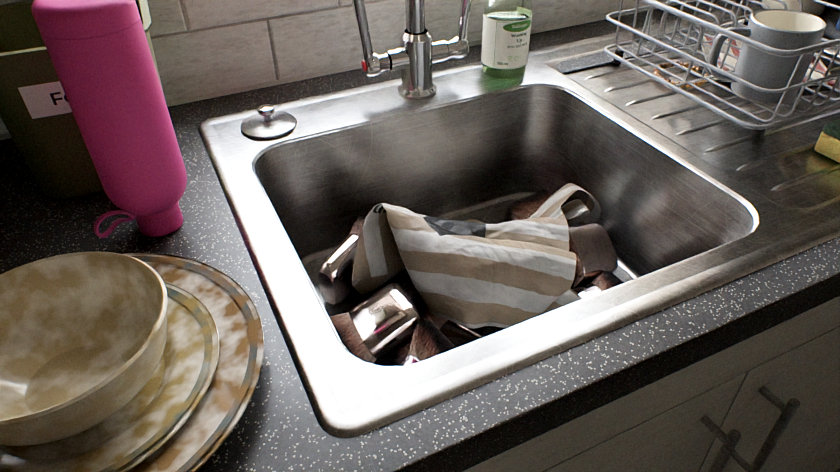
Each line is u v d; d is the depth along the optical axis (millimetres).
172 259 523
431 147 820
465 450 416
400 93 810
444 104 797
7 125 579
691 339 477
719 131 742
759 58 712
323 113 777
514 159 896
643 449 675
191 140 731
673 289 514
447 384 440
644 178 735
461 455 417
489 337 477
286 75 853
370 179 803
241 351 446
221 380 428
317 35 841
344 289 730
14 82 548
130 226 599
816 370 790
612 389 464
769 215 597
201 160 695
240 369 433
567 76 857
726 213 640
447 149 833
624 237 791
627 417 606
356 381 445
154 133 516
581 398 449
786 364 726
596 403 465
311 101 802
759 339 645
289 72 853
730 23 1019
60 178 618
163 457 381
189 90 806
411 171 825
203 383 421
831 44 653
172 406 409
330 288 715
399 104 794
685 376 613
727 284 524
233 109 794
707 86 841
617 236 803
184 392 417
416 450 403
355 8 718
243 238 580
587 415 563
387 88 833
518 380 447
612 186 790
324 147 750
